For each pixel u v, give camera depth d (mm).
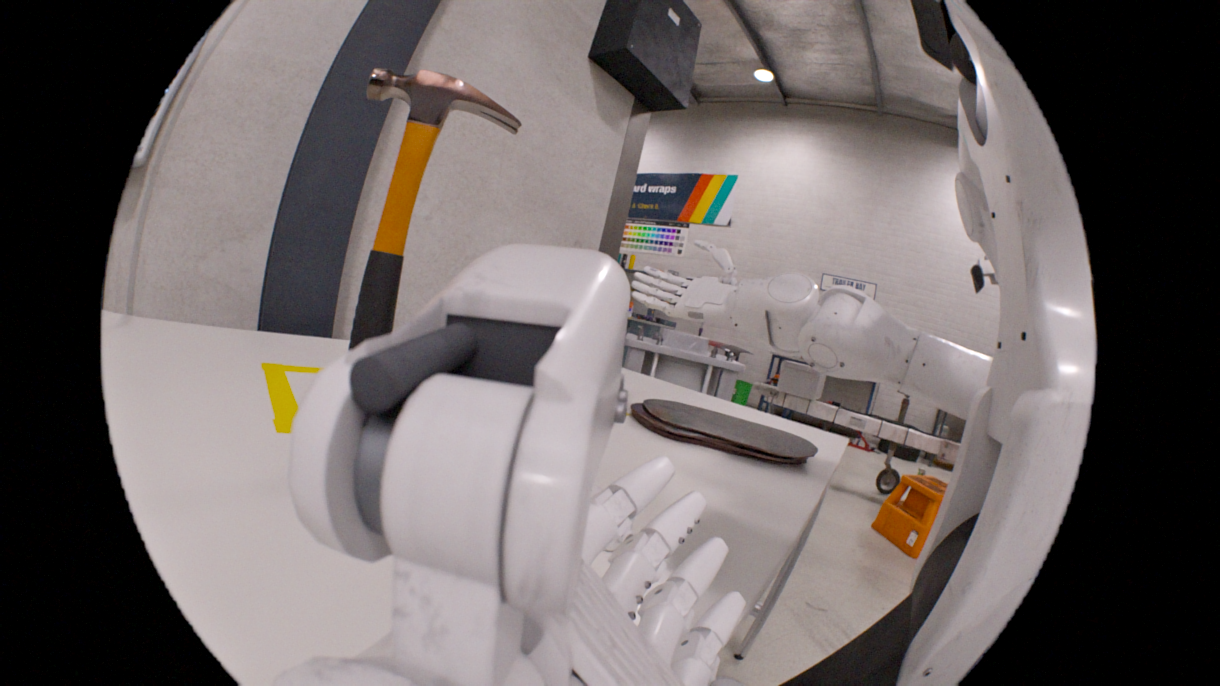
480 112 298
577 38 1337
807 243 5684
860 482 2962
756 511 395
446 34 952
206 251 622
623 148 1707
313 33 642
